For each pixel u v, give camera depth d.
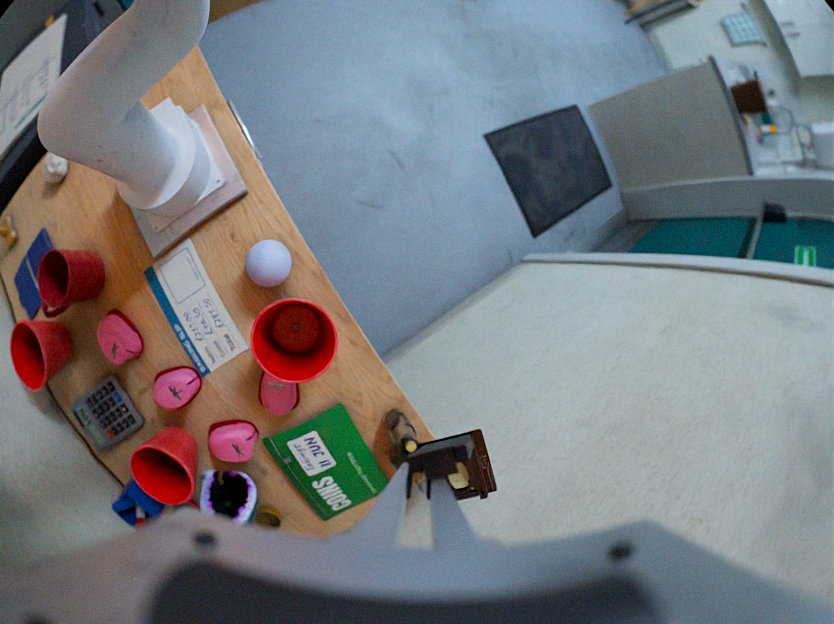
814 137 0.375
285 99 0.949
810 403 0.201
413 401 0.881
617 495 0.352
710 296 0.536
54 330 0.258
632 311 0.682
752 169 0.781
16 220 0.204
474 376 0.834
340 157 1.075
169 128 0.255
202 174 0.318
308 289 0.445
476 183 1.283
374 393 0.508
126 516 0.299
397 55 1.051
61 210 0.258
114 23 0.070
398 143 1.139
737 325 0.423
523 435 0.565
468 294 1.358
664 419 0.402
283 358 0.413
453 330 1.164
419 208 1.218
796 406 0.222
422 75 1.108
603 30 1.418
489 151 1.278
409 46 1.057
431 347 1.134
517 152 1.321
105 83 0.094
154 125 0.194
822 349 0.223
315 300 0.451
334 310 0.464
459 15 1.088
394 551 0.059
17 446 0.165
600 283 0.883
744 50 0.871
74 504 0.232
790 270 0.369
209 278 0.389
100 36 0.068
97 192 0.287
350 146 1.079
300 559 0.051
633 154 1.397
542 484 0.447
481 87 1.207
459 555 0.057
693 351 0.464
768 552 0.128
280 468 0.471
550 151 1.385
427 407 0.820
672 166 1.216
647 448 0.383
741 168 0.838
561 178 1.433
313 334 0.451
